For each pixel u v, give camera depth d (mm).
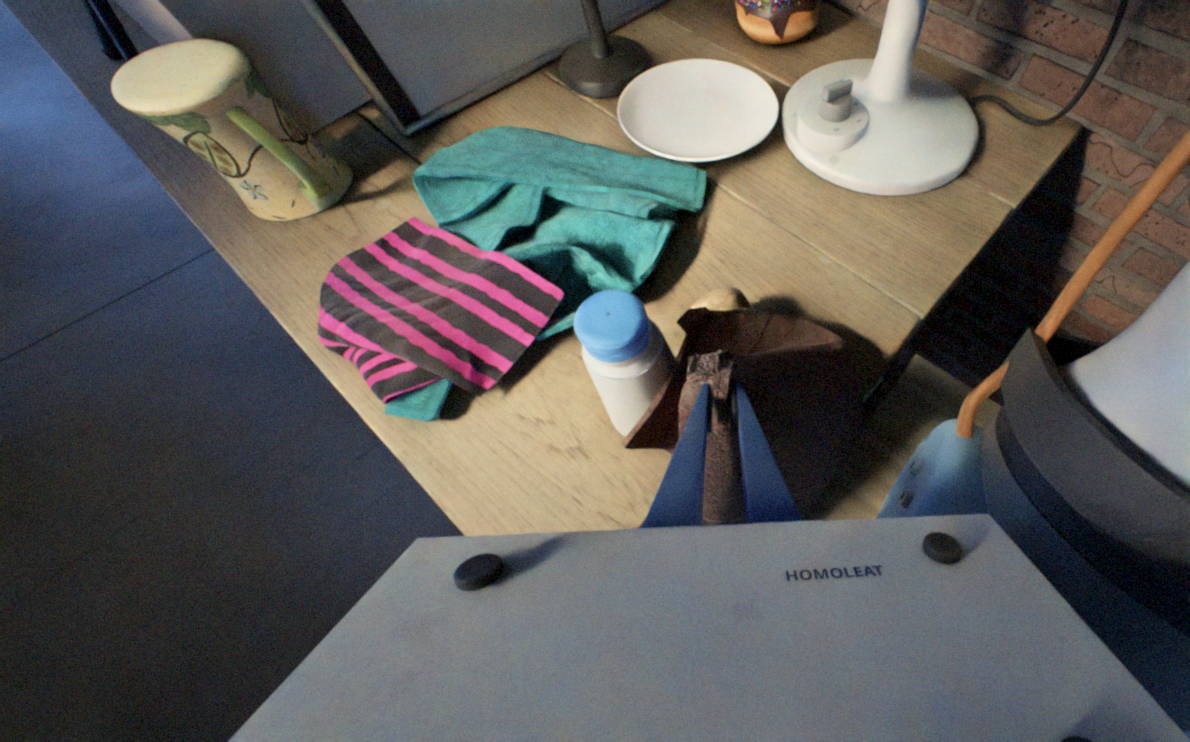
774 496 114
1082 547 99
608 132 463
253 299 1263
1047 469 104
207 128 331
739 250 400
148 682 873
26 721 841
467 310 325
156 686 871
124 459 1058
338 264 363
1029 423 111
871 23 594
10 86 1623
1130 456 89
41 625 908
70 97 1608
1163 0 413
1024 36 497
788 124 455
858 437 342
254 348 1196
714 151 443
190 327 1217
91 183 1432
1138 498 87
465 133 455
